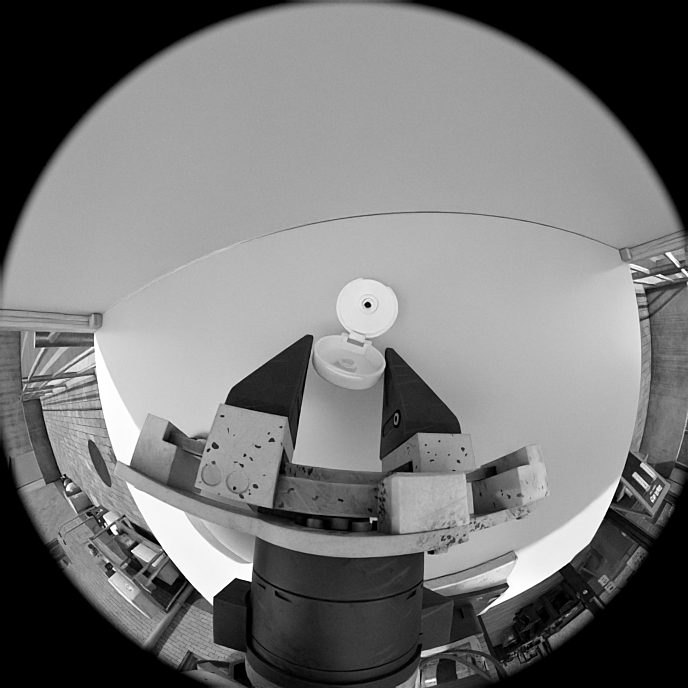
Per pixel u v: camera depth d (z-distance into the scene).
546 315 0.141
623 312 0.130
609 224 0.086
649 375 0.840
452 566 0.154
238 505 0.132
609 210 0.067
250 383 0.079
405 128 0.063
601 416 0.138
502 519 0.051
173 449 0.055
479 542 0.151
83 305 0.120
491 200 0.118
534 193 0.095
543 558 0.147
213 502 0.053
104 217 0.053
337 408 0.152
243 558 0.118
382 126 0.062
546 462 0.145
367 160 0.087
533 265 0.139
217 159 0.063
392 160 0.087
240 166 0.074
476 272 0.143
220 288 0.154
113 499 1.234
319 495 0.052
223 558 0.168
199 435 0.160
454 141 0.067
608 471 0.137
